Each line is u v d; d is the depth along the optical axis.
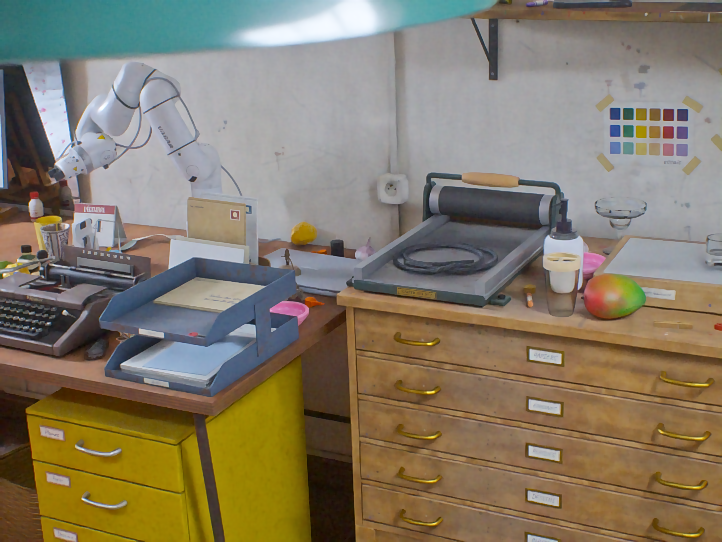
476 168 2.964
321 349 3.345
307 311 2.652
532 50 2.807
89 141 3.091
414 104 2.988
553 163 2.868
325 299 2.810
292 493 2.896
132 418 2.521
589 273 2.559
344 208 3.172
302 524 2.963
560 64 2.787
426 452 2.585
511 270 2.548
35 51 0.343
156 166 3.414
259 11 0.359
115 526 2.571
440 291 2.455
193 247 2.756
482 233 2.822
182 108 3.312
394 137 3.029
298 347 2.557
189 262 2.627
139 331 2.334
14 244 3.338
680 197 2.753
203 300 2.486
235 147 3.271
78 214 3.303
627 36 2.697
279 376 2.773
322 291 2.825
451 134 2.967
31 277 2.732
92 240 3.106
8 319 2.704
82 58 0.345
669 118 2.708
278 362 2.485
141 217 3.496
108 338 2.618
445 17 0.403
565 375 2.374
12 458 3.135
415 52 2.944
